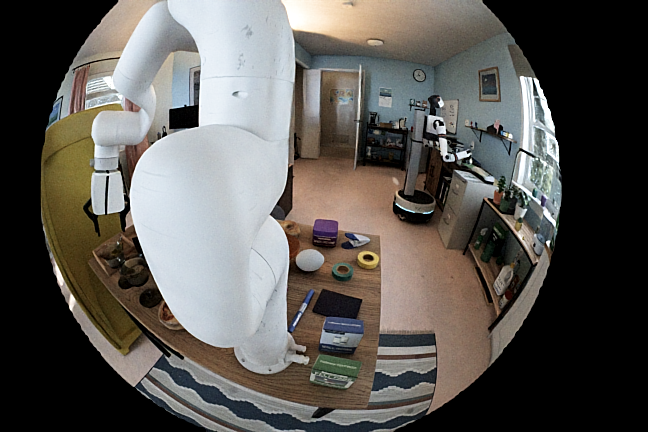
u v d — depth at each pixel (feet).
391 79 13.157
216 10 0.346
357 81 17.885
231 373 0.908
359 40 9.673
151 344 2.535
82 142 1.713
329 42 10.668
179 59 9.873
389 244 6.191
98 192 1.103
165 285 0.395
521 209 3.011
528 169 3.416
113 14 2.055
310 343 1.191
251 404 1.888
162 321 1.095
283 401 2.026
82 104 4.633
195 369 2.353
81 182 1.791
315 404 0.727
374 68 13.227
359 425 1.343
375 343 1.148
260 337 0.821
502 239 3.981
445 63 9.491
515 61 2.430
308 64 13.878
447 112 10.171
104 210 1.170
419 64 12.034
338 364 0.789
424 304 3.853
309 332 1.281
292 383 0.885
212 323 0.417
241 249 0.360
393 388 2.050
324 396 0.784
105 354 1.320
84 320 1.787
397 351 2.841
